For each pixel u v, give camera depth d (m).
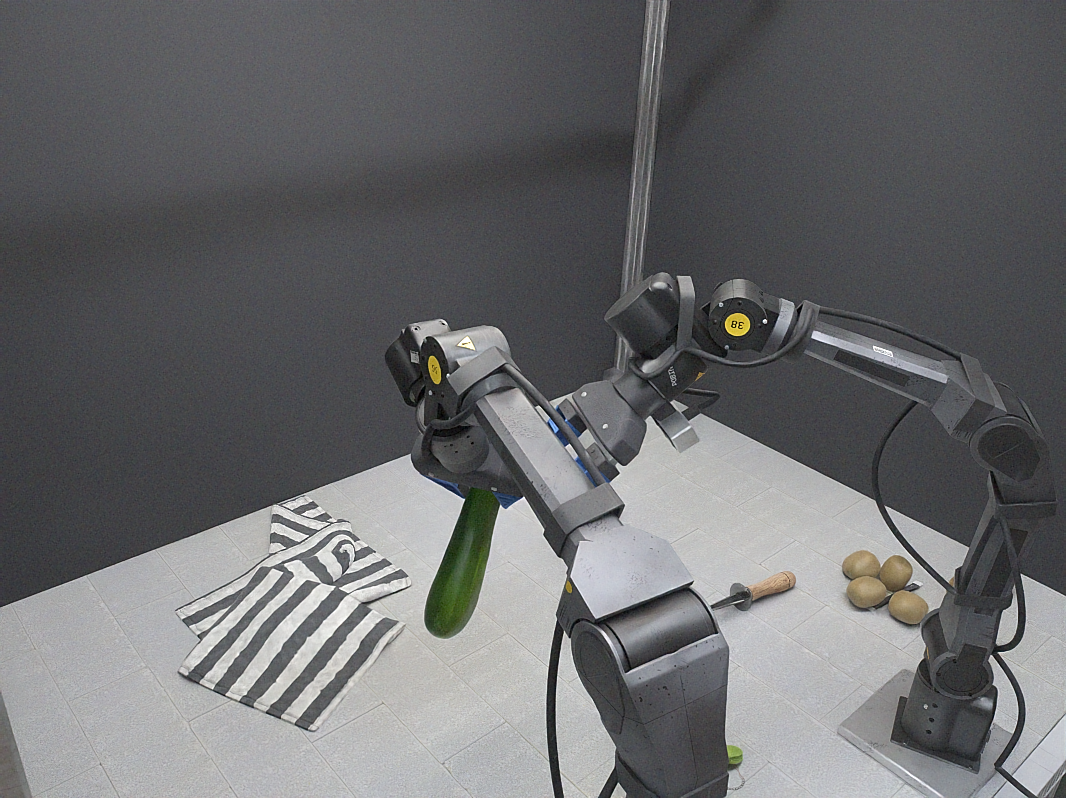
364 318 1.449
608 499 0.645
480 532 0.972
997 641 1.258
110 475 1.268
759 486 1.576
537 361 1.749
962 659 0.989
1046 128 1.199
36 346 1.140
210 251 1.242
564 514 0.637
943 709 1.035
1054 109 1.186
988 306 1.319
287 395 1.408
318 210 1.326
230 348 1.316
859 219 1.433
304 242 1.330
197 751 1.042
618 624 0.590
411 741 1.066
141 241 1.177
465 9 1.362
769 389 1.656
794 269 1.547
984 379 0.897
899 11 1.300
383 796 0.999
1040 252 1.246
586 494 0.647
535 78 1.495
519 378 0.705
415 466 0.909
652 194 1.738
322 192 1.320
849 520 1.498
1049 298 1.254
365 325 1.456
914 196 1.357
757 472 1.616
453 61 1.382
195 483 1.360
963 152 1.287
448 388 0.725
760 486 1.576
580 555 0.614
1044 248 1.241
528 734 1.083
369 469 1.572
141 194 1.155
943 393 0.885
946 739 1.054
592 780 1.029
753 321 0.884
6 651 1.165
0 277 1.085
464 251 1.532
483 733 1.081
